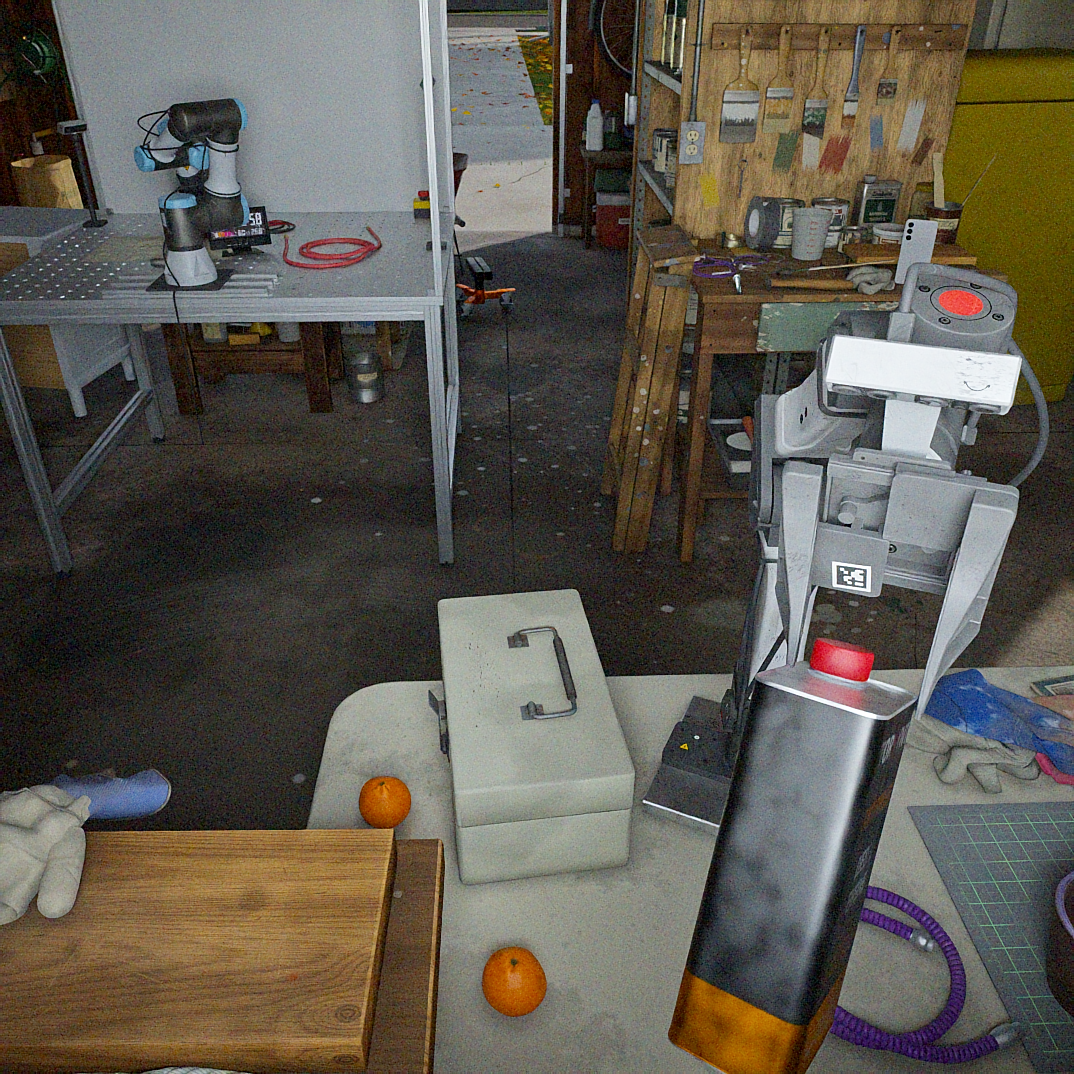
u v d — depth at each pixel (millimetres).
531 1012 857
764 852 452
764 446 851
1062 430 3722
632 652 2497
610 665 2450
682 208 2852
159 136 2291
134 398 3395
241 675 2408
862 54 2656
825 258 2697
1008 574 2829
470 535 3010
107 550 2922
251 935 700
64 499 2763
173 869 751
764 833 453
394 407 3888
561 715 989
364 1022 643
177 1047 630
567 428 3717
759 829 454
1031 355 3801
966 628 537
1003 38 4264
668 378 2651
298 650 2498
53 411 3837
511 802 920
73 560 2872
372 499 3212
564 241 6283
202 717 2273
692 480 2732
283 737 2215
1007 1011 857
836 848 437
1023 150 3355
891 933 929
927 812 1059
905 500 504
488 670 1061
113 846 770
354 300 2396
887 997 871
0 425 3717
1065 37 4272
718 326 2456
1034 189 3441
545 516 3117
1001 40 4267
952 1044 833
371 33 2961
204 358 3732
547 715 988
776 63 2658
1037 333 3756
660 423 2715
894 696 503
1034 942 917
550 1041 834
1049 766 1096
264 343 3783
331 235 2948
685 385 3366
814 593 905
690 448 2684
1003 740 1097
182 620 2610
